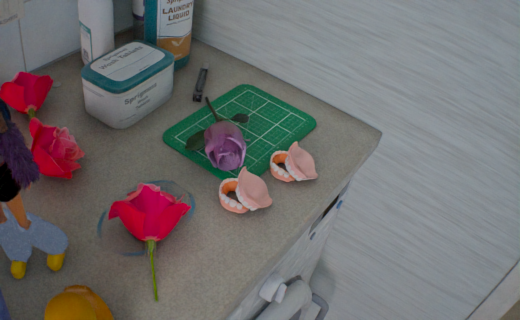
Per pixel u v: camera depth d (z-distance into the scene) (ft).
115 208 1.749
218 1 2.967
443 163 2.523
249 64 3.056
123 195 2.032
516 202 2.310
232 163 2.209
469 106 2.251
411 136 2.578
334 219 3.122
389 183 2.845
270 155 2.364
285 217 2.067
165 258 1.810
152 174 2.159
